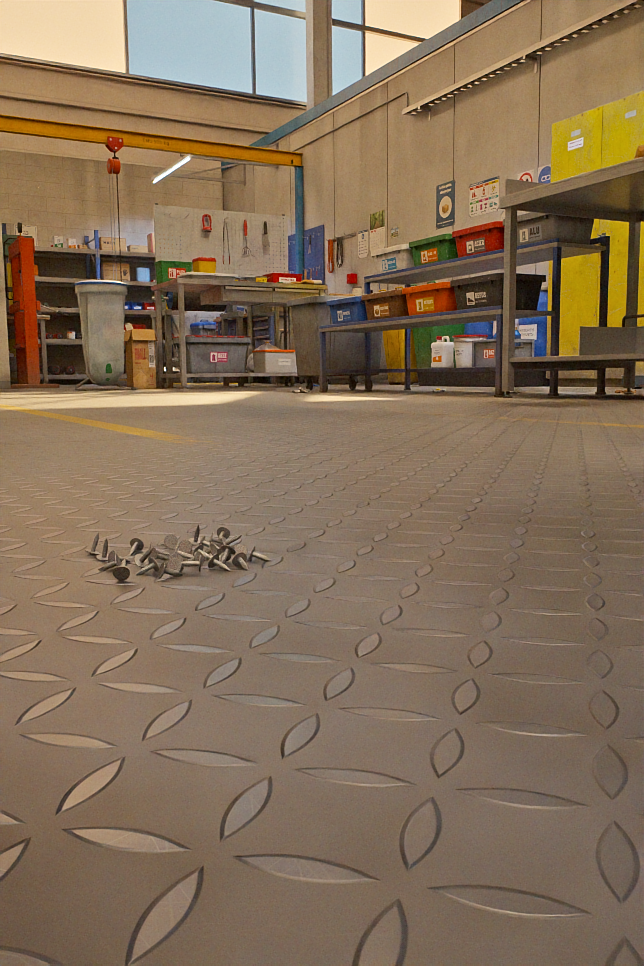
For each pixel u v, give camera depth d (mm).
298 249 10796
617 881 196
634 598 440
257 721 289
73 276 12089
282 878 199
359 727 283
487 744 269
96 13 11991
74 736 278
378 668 340
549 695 309
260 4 13022
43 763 259
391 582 479
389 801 234
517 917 184
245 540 604
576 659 348
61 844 214
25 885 197
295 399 3929
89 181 12051
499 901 189
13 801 236
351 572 504
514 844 212
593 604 429
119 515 718
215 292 7238
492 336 7401
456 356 7041
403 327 4940
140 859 207
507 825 221
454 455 1206
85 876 200
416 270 4977
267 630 391
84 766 257
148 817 227
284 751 266
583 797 235
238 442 1477
